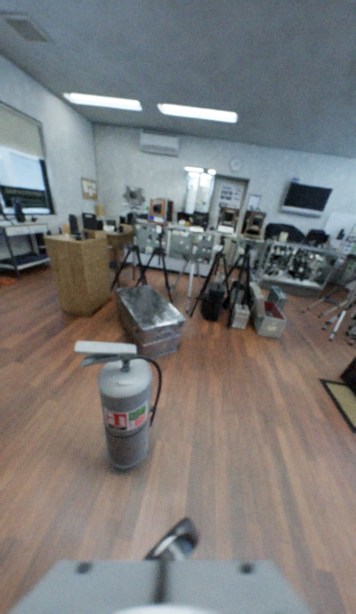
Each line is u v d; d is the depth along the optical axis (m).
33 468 0.859
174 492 0.856
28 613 0.061
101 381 0.647
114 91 2.619
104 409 0.678
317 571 0.708
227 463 0.988
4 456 0.881
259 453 1.052
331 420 1.301
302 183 3.805
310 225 4.222
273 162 3.780
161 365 1.536
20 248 2.856
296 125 2.778
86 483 0.840
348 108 2.213
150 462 0.945
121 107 3.042
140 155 4.017
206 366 1.597
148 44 1.754
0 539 0.670
